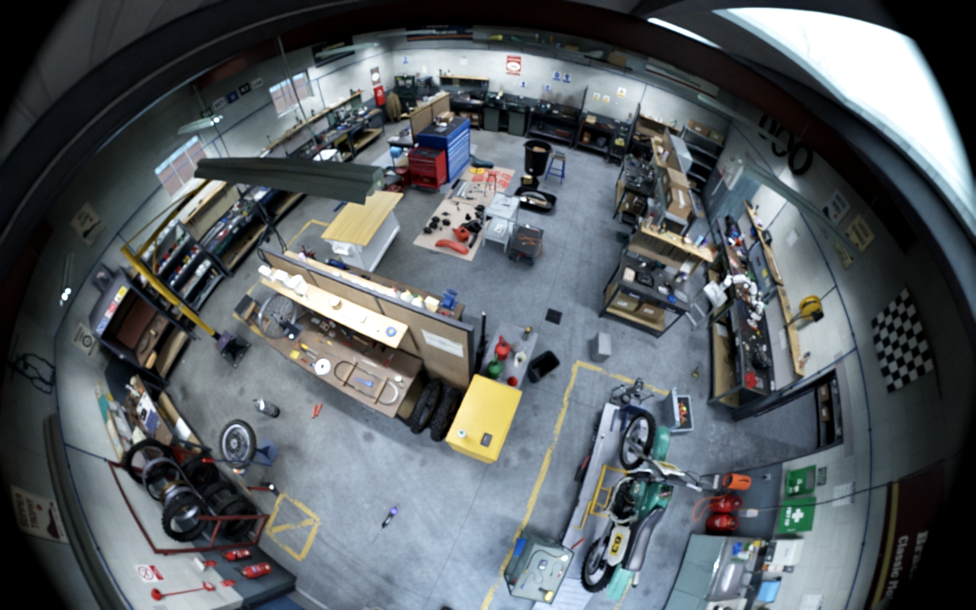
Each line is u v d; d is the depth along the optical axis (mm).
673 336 4082
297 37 1728
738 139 4360
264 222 5038
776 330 2785
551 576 1841
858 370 1146
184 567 979
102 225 1809
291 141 5282
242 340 3919
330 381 2814
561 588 2171
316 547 2436
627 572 1572
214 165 1205
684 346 3981
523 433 3366
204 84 2338
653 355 3912
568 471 3092
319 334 3110
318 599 2019
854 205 1295
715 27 796
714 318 4024
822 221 1168
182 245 3429
